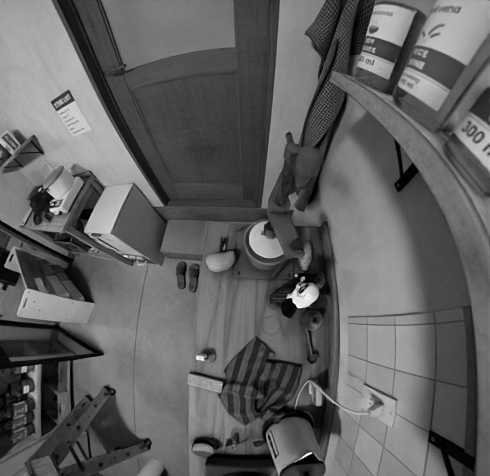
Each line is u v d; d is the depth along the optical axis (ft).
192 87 1.673
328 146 1.915
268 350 1.489
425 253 0.605
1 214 1.549
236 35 1.042
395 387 0.501
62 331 3.081
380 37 0.214
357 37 0.637
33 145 1.543
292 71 1.291
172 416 2.517
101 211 2.780
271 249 1.585
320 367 1.368
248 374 1.361
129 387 2.801
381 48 0.246
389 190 0.924
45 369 1.999
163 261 4.675
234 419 1.099
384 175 0.962
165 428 2.268
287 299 1.255
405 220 0.781
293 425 0.883
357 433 0.540
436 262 0.519
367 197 1.206
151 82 1.487
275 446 0.686
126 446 1.623
